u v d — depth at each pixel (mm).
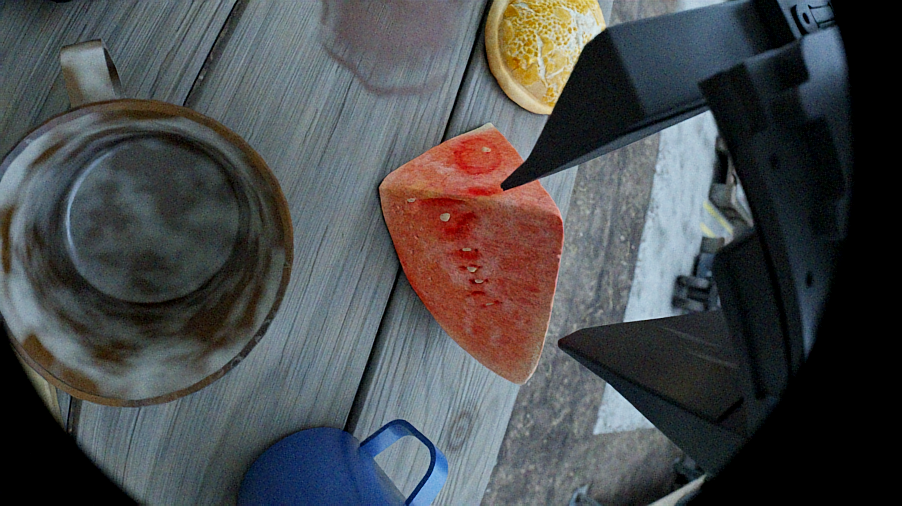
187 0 173
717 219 2393
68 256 142
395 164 232
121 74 158
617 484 1765
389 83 231
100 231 150
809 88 52
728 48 81
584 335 133
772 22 83
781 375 54
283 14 198
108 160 153
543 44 250
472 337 212
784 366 54
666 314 1969
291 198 198
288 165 198
